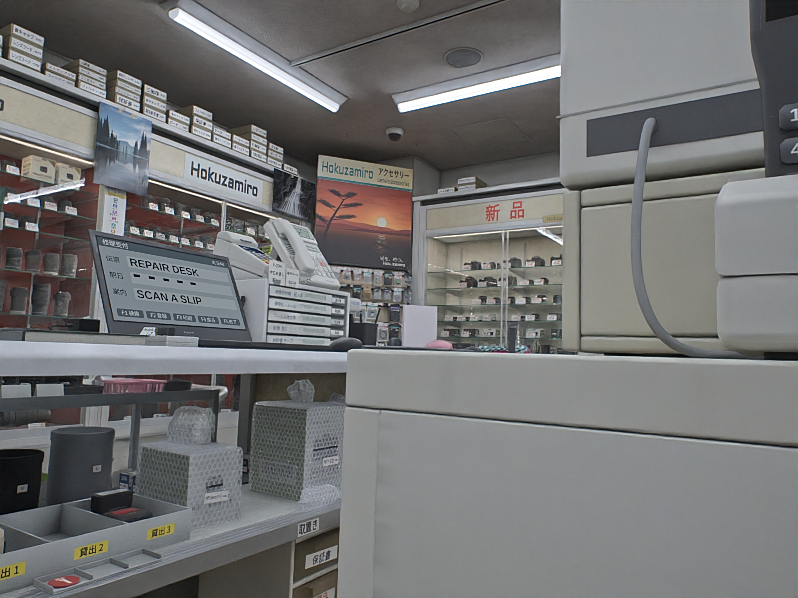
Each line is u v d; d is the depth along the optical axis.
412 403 0.248
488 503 0.225
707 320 0.339
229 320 1.420
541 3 2.668
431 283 4.733
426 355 0.247
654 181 0.363
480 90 3.390
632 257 0.330
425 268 4.578
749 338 0.193
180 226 3.895
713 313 0.338
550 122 4.000
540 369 0.220
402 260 4.600
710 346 0.337
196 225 4.003
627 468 0.200
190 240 3.586
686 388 0.193
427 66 3.282
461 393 0.236
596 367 0.209
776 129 0.230
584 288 0.379
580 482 0.208
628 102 0.373
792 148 0.224
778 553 0.176
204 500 1.049
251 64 3.325
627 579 0.197
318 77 3.456
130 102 3.143
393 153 4.716
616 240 0.371
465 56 3.155
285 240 1.771
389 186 4.606
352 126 4.184
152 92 3.269
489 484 0.226
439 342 2.023
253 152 3.881
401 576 0.242
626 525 0.199
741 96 0.339
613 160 0.375
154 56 3.270
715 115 0.345
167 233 3.433
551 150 4.533
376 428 0.257
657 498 0.194
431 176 4.985
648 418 0.199
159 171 3.282
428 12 2.767
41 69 2.806
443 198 4.564
